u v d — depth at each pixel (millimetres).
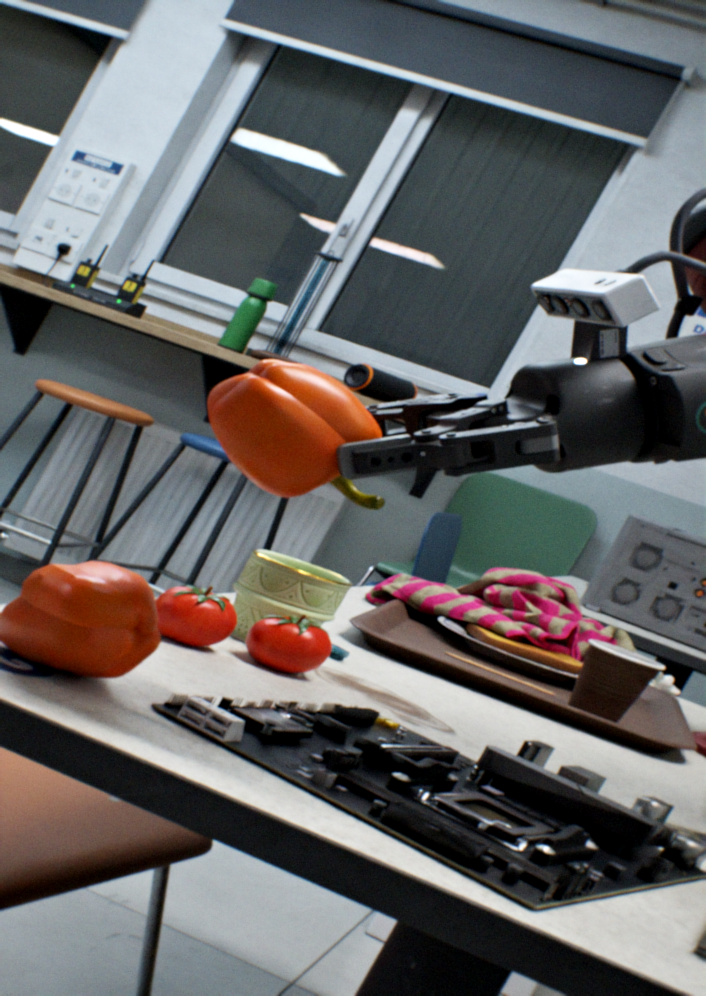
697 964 691
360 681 1134
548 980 655
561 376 803
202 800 699
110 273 4744
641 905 762
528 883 714
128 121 4671
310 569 1187
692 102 4255
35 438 4675
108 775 711
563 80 4317
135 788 707
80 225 4632
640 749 1282
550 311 848
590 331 816
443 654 1430
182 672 938
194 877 2537
